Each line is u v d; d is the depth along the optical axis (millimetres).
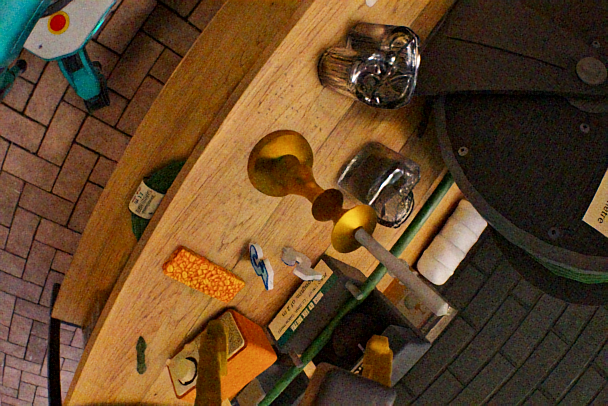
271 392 542
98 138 980
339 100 415
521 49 315
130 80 947
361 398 88
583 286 369
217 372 217
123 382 469
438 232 693
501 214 299
